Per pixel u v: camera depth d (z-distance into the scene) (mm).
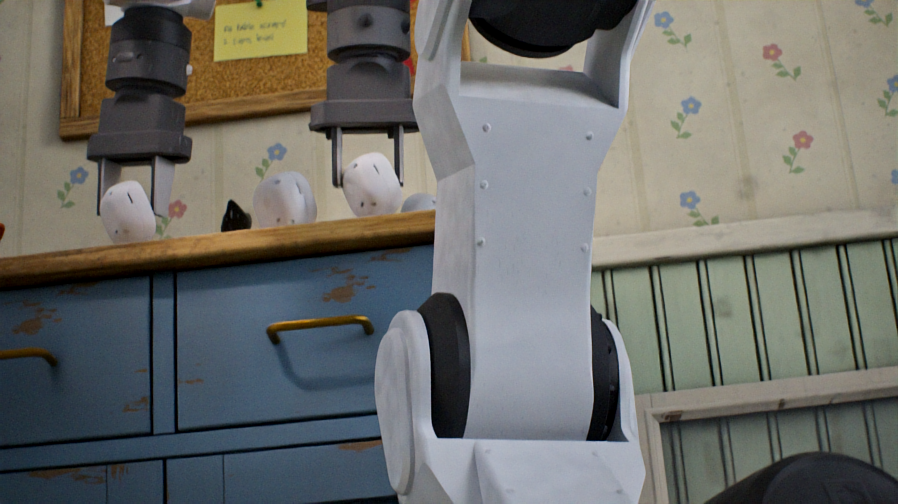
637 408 1934
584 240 1350
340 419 1551
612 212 2066
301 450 1543
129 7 1784
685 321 1992
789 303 1986
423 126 1404
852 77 2106
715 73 2128
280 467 1539
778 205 2047
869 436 1912
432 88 1348
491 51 2175
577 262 1348
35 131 2201
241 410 1563
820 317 1975
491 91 1345
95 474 1554
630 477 1309
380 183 1702
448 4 1307
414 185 2109
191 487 1540
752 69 2125
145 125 1747
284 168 2138
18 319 1625
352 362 1570
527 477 1248
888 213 2002
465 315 1328
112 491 1546
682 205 2060
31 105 2218
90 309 1621
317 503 1523
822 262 2002
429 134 1398
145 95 1753
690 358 1972
